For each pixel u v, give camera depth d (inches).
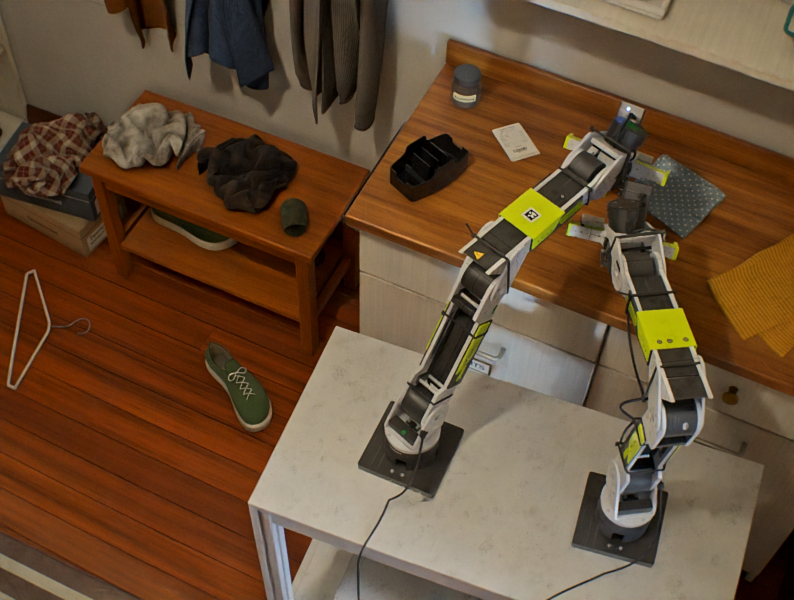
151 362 116.04
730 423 84.36
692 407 60.69
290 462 76.59
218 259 116.94
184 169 108.26
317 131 109.60
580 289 80.53
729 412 83.40
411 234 83.19
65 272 122.71
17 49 121.55
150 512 105.94
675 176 86.97
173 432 111.21
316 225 104.42
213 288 121.84
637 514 70.96
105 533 104.48
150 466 108.88
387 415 78.29
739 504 75.22
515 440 77.98
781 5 75.49
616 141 70.01
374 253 88.43
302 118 109.11
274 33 101.73
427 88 98.49
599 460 77.14
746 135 86.38
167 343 117.48
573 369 88.24
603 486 75.30
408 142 88.74
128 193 109.49
